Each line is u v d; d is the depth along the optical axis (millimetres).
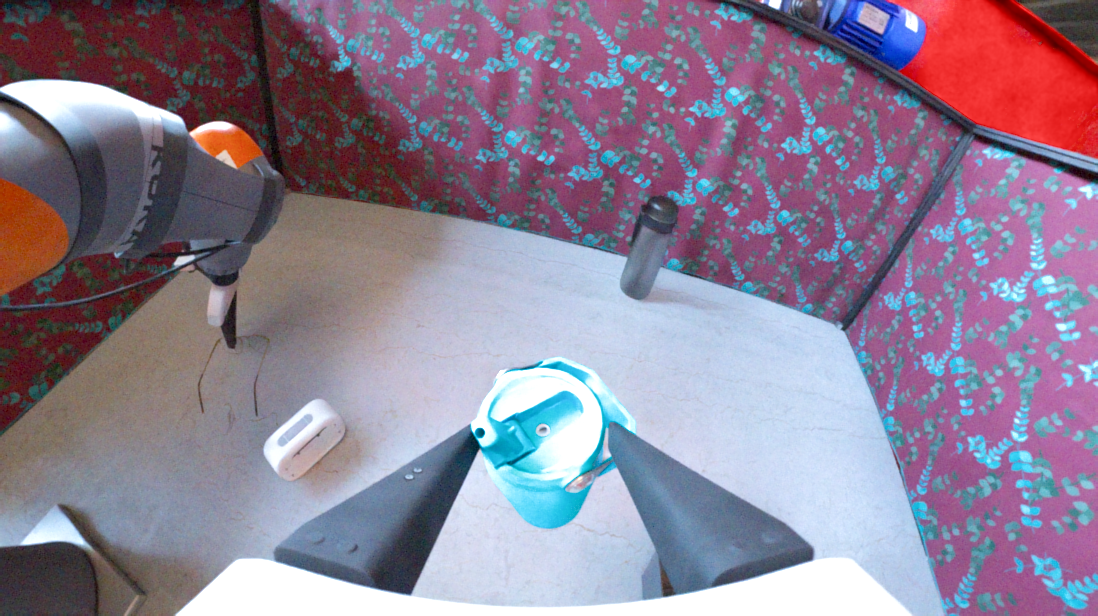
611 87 644
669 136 686
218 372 493
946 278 475
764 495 474
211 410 438
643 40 558
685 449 535
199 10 437
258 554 312
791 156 622
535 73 655
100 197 116
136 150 139
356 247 807
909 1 423
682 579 66
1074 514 168
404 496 90
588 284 809
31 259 79
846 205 640
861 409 624
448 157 834
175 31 413
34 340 309
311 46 654
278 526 349
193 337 530
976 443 339
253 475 389
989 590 230
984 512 287
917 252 573
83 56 273
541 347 659
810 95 518
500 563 384
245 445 417
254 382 500
